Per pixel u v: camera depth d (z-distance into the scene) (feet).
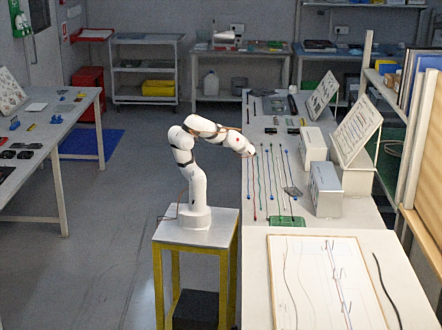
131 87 22.232
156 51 21.835
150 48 21.792
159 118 20.647
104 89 21.082
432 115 7.693
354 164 9.099
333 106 22.248
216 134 7.592
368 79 11.654
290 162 10.511
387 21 20.894
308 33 21.242
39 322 9.999
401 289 6.586
